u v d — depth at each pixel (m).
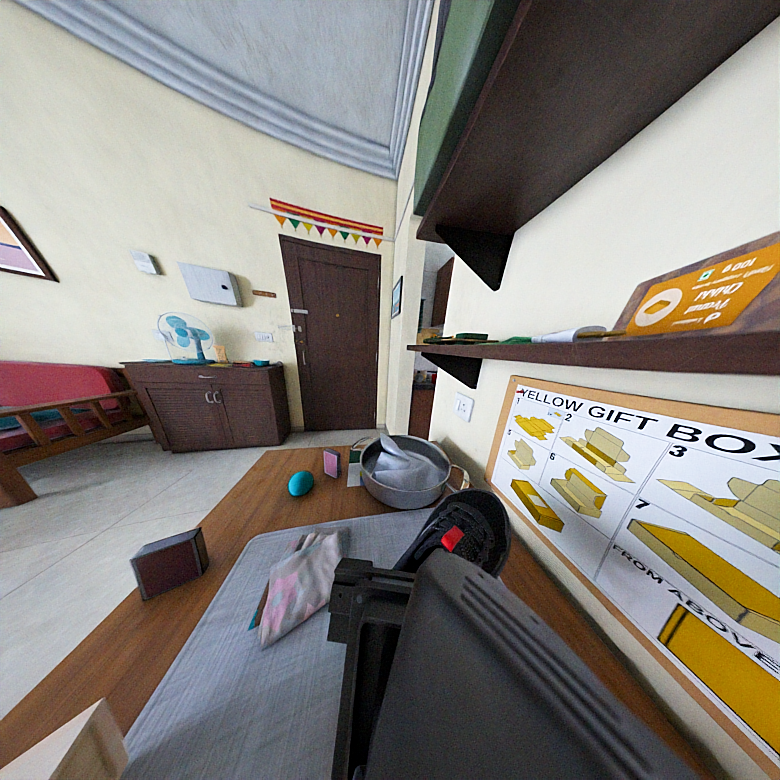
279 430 1.980
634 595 0.292
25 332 1.733
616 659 0.313
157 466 1.700
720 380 0.234
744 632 0.235
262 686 0.263
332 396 2.300
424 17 1.108
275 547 0.393
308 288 1.901
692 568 0.250
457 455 0.718
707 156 0.260
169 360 1.742
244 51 1.346
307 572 0.341
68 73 1.452
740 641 0.238
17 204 1.554
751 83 0.251
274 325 1.945
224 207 1.650
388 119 1.495
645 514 0.272
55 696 0.282
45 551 1.143
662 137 0.291
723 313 0.163
